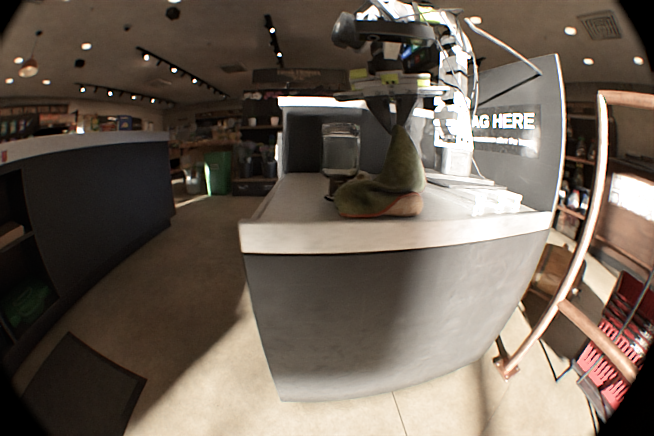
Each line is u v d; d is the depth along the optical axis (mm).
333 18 2280
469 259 260
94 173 688
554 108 221
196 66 3594
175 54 2730
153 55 2432
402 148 283
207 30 2233
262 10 1985
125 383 282
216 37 2532
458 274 266
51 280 326
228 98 7262
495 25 1395
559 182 243
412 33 214
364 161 687
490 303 308
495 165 455
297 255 234
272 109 2946
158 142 1318
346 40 282
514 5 833
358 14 306
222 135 3587
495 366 408
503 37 1556
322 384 334
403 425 315
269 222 220
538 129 284
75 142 510
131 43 1737
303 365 303
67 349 222
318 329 273
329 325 271
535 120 287
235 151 3558
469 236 247
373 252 241
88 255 620
